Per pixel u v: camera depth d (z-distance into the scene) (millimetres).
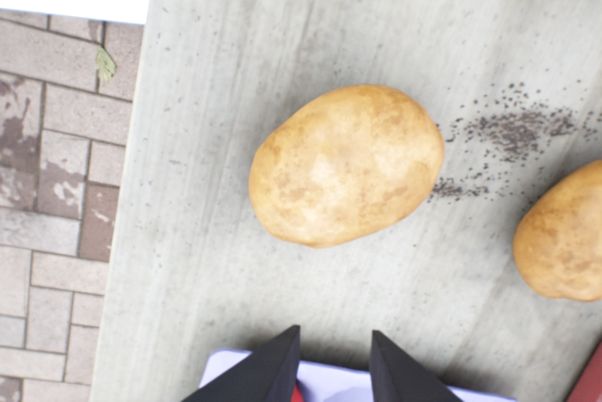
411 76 260
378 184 209
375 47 252
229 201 280
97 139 1087
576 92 275
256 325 320
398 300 324
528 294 335
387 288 319
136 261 289
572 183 262
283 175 219
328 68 254
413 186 214
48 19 974
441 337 343
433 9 247
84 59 1010
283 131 225
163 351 320
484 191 295
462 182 292
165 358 323
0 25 965
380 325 332
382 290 319
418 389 77
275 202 224
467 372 361
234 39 242
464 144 281
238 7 236
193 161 267
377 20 246
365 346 339
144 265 291
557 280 265
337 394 351
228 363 290
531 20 255
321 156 211
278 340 94
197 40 240
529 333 351
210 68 247
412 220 299
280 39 245
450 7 247
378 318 329
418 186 216
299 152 216
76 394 1388
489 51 259
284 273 305
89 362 1347
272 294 311
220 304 309
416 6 245
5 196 1114
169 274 296
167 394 337
